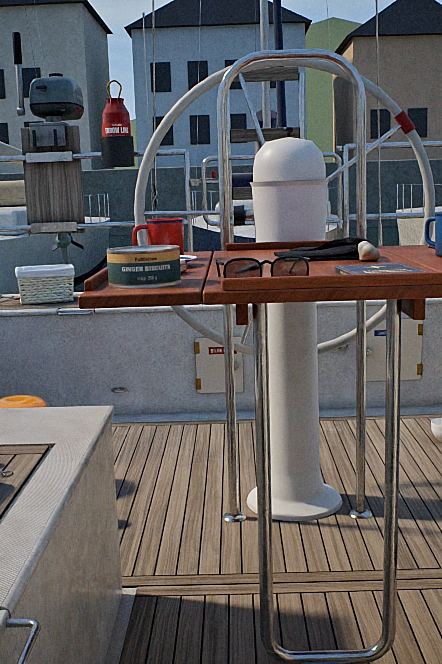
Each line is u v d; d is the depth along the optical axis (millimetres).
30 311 2909
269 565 1307
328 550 1816
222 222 1861
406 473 2283
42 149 3226
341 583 1662
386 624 1326
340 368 2943
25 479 1188
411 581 1658
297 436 2004
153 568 1757
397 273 1134
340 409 2955
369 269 1248
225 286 1139
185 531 1944
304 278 1135
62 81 3221
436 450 2466
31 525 1018
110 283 1232
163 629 1508
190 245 3268
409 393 2958
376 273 1190
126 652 1435
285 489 2030
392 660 1382
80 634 1219
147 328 2924
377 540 1857
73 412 1540
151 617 1553
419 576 1678
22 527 1013
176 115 2105
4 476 1200
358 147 1824
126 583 1693
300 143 1870
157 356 2944
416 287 1133
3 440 1377
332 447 2530
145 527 1975
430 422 2755
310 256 1531
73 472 1209
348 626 1497
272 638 1336
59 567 1095
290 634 1477
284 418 2002
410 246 1814
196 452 2527
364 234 1862
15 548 953
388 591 1313
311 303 1963
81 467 1239
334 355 2933
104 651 1421
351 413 2899
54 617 1055
